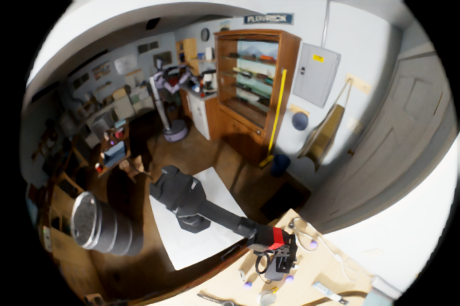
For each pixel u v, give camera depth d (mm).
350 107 817
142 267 784
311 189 1664
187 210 238
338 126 934
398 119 261
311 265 348
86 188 1297
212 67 2083
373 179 341
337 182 871
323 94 910
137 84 2694
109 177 1626
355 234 280
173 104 3500
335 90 862
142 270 752
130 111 2603
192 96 1945
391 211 142
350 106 812
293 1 559
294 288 277
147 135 2491
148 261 877
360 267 237
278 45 752
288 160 1763
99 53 1003
